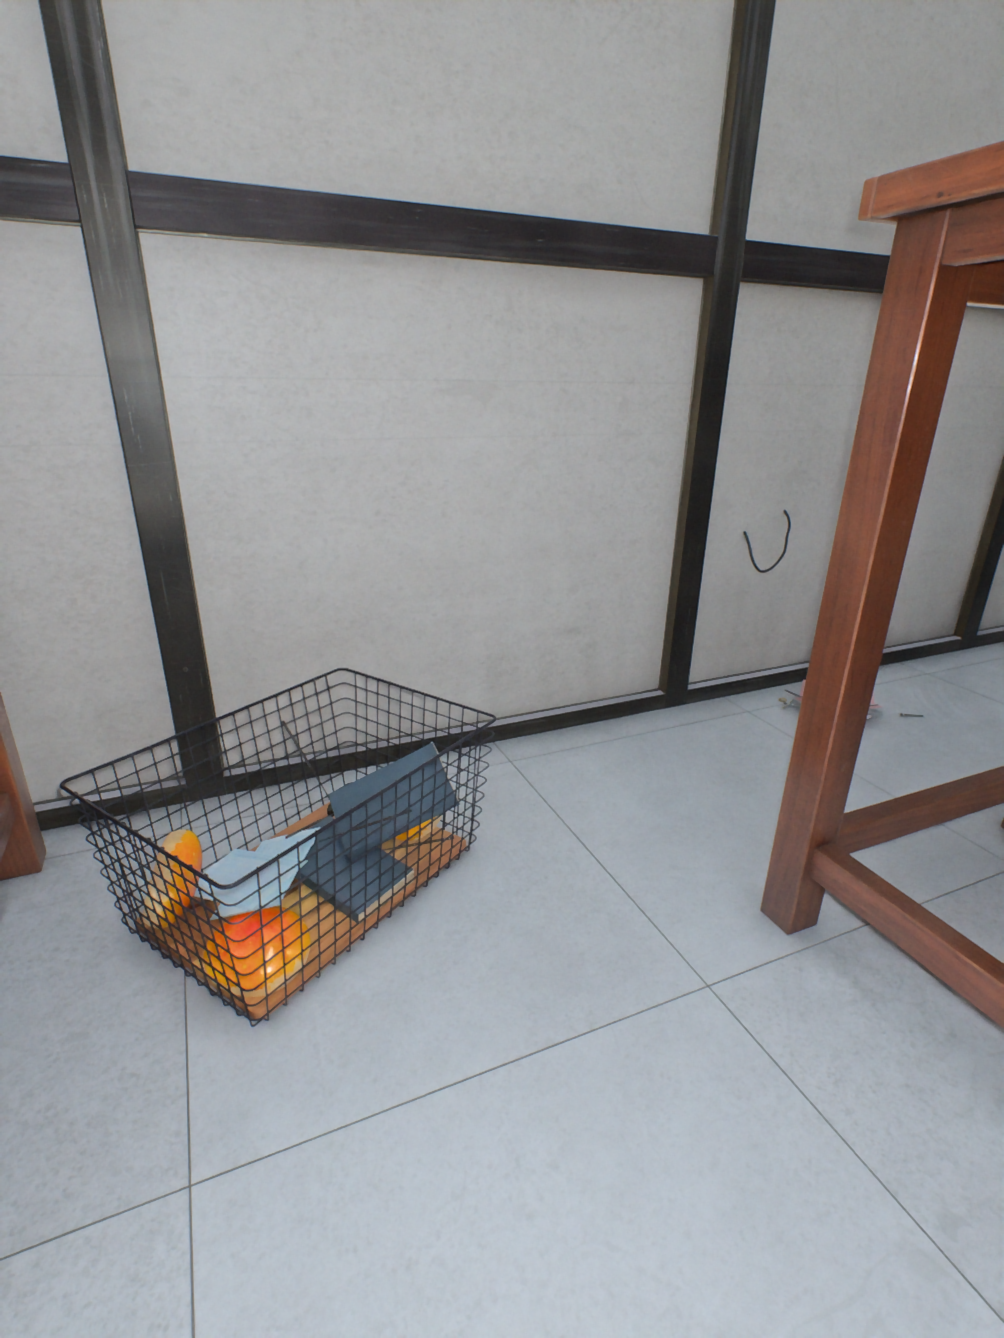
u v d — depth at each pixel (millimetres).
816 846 900
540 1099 731
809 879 921
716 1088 744
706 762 1383
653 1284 582
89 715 1138
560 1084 747
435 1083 746
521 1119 711
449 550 1285
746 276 1298
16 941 925
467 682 1403
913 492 737
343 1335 549
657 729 1512
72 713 1127
